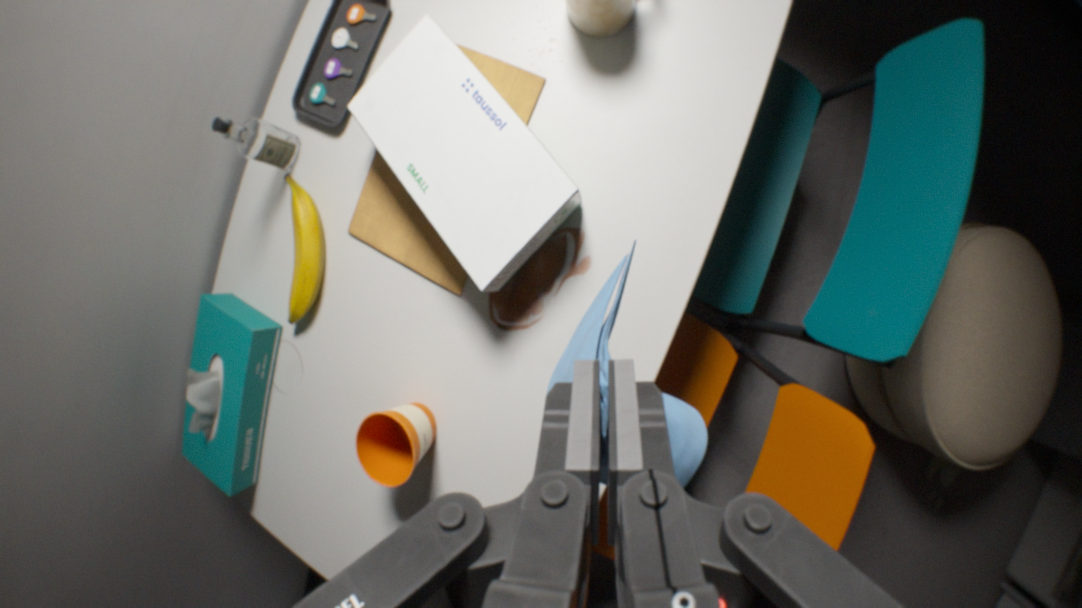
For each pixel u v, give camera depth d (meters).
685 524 0.068
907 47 0.446
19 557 0.316
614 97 0.458
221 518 0.766
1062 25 0.855
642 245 0.462
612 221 0.466
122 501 0.492
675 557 0.064
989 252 0.650
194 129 0.450
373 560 0.067
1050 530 0.874
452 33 0.484
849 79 1.050
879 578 1.095
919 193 0.409
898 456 1.076
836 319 0.489
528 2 0.467
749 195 0.722
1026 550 0.941
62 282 0.333
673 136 0.451
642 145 0.456
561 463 0.090
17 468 0.309
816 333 0.515
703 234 0.451
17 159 0.246
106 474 0.453
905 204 0.429
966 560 1.033
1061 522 0.841
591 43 0.459
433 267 0.495
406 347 0.511
